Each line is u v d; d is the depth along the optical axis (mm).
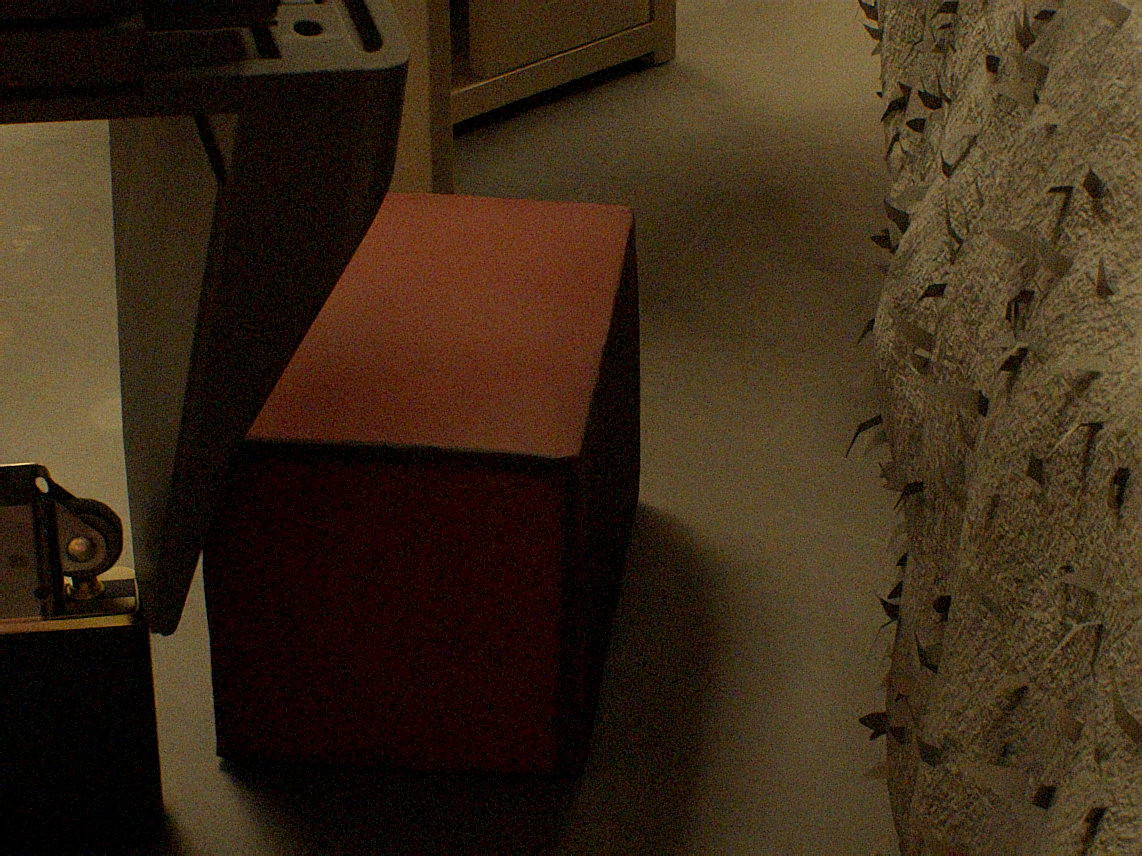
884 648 485
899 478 343
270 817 449
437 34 571
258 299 394
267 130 379
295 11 386
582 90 658
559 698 449
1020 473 262
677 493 523
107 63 369
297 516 440
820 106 651
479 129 642
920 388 337
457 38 656
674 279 587
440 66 574
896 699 304
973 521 269
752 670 480
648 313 576
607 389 468
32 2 360
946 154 353
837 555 507
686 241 600
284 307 396
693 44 678
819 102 653
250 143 380
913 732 300
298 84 377
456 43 654
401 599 444
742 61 670
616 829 447
